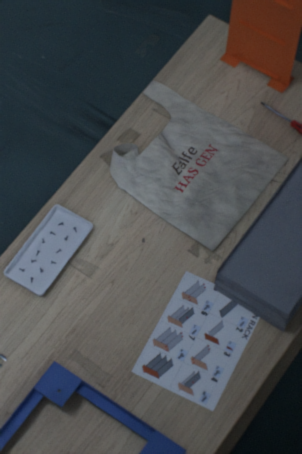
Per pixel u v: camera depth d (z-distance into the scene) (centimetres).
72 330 260.0
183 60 300.1
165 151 281.6
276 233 262.0
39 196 370.6
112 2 413.3
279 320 255.1
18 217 366.6
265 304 254.2
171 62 299.9
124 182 279.2
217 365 254.9
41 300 264.1
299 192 267.7
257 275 256.4
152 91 293.3
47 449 245.4
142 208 276.6
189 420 248.3
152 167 279.9
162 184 278.3
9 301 264.1
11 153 379.6
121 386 252.7
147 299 263.8
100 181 280.9
